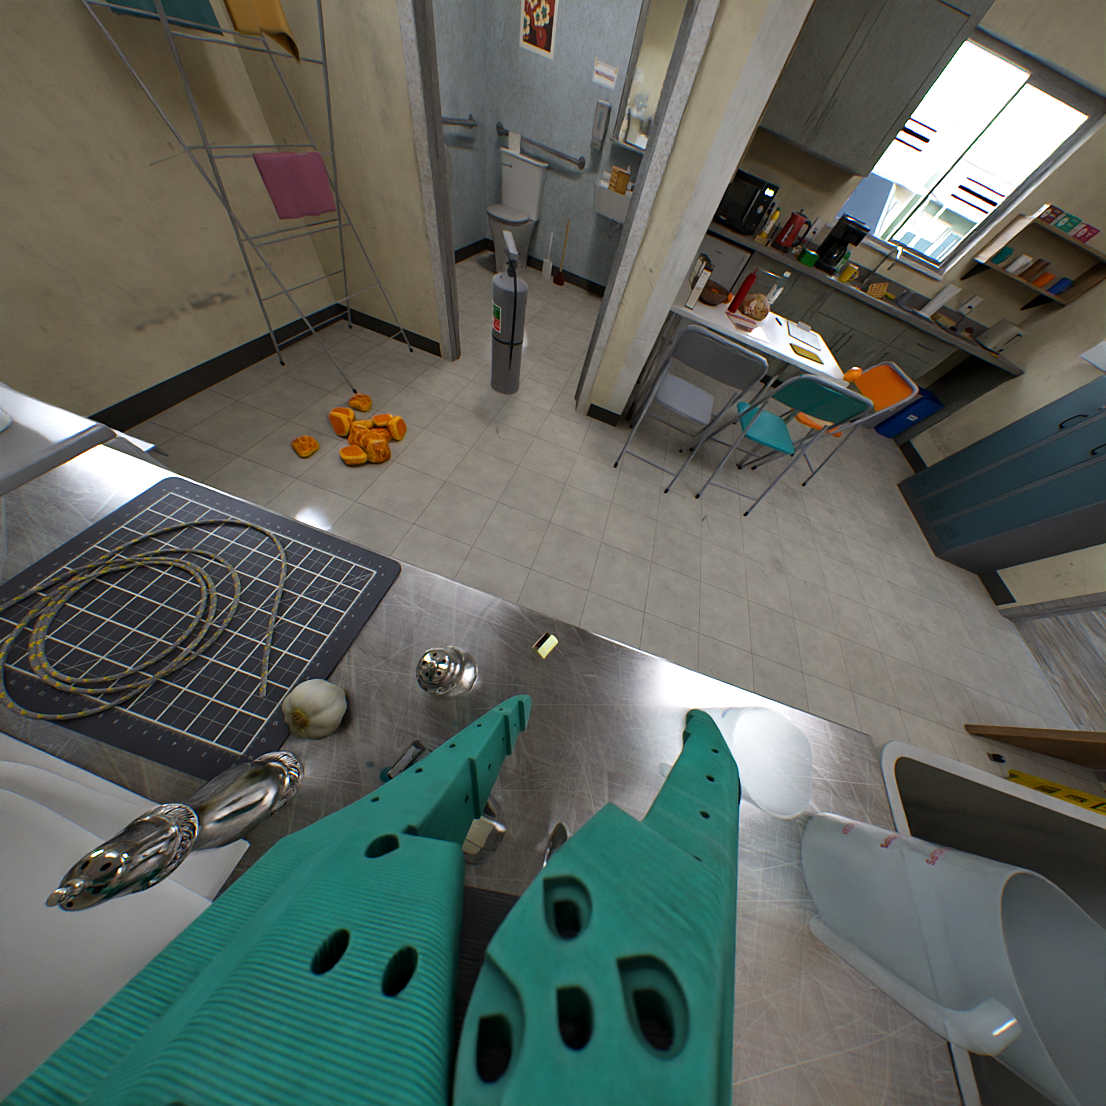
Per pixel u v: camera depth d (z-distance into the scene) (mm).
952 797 454
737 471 2095
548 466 1667
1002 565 2040
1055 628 2073
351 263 1627
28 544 247
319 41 1014
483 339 2207
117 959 156
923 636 1688
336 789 218
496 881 213
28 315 896
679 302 1477
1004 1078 422
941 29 1504
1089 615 2293
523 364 2154
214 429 1295
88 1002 148
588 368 1737
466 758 69
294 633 260
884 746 342
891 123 1772
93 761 195
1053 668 1831
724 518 1797
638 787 264
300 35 1013
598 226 2795
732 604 1474
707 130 943
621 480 1750
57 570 241
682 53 844
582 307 2971
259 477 1230
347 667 259
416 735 246
